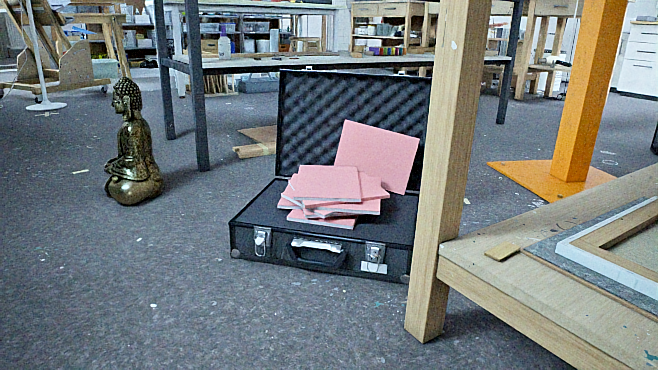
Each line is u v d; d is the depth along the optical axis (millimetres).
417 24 5184
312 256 1011
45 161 1744
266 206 1133
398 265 964
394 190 1235
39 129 2255
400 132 1235
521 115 2965
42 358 722
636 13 4442
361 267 988
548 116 2969
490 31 6056
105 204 1352
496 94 3889
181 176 1615
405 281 972
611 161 1966
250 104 3051
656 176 1082
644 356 464
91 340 772
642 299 555
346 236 973
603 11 1396
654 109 3481
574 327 528
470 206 1417
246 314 863
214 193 1465
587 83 1488
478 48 615
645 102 3842
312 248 1003
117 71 4718
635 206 813
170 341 780
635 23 3895
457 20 595
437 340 804
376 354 766
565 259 654
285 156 1340
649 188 993
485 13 600
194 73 1527
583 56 1498
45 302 870
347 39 9742
